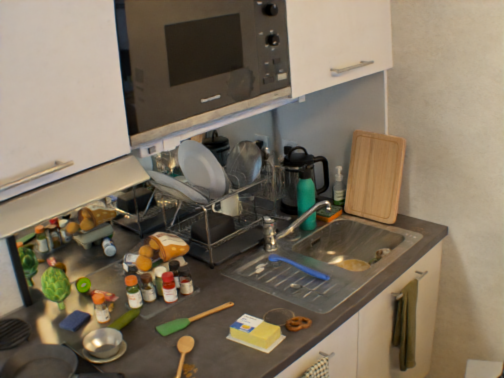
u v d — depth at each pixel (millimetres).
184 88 1473
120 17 1285
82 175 1284
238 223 2289
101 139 1320
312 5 1785
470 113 2054
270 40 1663
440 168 2218
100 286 2020
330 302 1836
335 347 1823
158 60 1394
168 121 1458
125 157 1376
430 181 2268
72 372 1541
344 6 1911
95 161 1320
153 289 1891
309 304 1835
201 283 2008
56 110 1214
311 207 2174
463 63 2008
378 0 2060
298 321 1728
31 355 1596
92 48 1249
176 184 1972
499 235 2118
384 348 2105
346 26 1940
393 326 2120
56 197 1218
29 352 1596
